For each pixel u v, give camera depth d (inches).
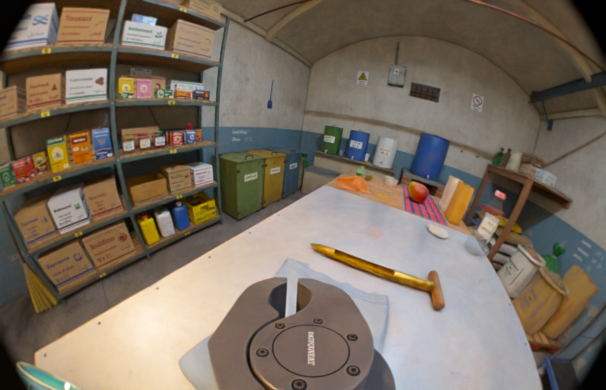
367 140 96.50
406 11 49.08
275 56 79.29
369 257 15.84
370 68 90.77
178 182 48.15
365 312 9.81
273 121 100.46
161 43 26.03
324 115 119.01
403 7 46.89
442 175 88.92
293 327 2.24
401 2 43.86
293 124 119.86
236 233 66.58
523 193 37.13
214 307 9.02
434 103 78.34
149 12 20.46
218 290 10.29
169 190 47.65
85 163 21.44
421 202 32.64
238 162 62.54
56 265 15.29
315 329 2.21
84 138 19.73
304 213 22.63
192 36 31.87
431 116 82.11
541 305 16.37
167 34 30.66
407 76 80.99
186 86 39.15
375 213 25.51
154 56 28.25
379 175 97.98
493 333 6.55
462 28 41.44
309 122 126.98
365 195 32.56
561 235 23.60
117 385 2.56
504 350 4.87
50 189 17.63
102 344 3.80
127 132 32.07
